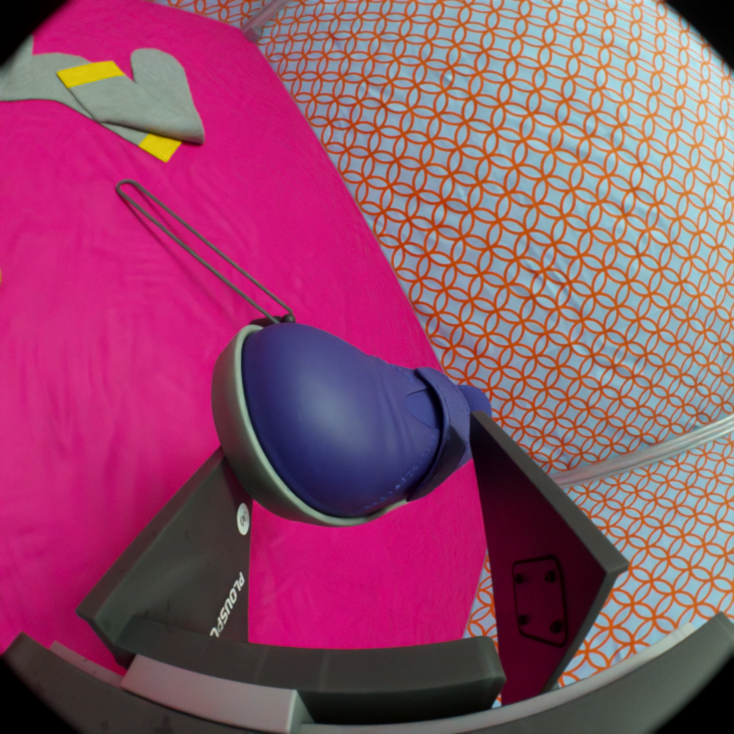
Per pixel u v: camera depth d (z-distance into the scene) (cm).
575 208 45.6
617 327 50.1
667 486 45.5
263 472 7.3
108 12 19.4
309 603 26.5
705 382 44.1
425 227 58.0
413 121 49.9
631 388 52.7
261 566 24.5
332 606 28.4
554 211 47.4
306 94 54.0
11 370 13.4
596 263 47.7
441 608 42.6
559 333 55.6
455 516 54.5
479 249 55.8
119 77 22.3
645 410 52.6
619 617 31.2
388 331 54.8
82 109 18.8
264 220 38.5
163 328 24.6
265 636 21.7
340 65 48.8
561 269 51.0
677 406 48.8
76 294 18.6
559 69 35.1
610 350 52.2
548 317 55.4
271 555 25.8
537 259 52.2
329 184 55.1
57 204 17.5
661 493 45.3
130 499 18.3
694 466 43.7
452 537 51.6
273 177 42.5
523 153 45.3
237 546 7.8
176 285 26.5
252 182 38.6
